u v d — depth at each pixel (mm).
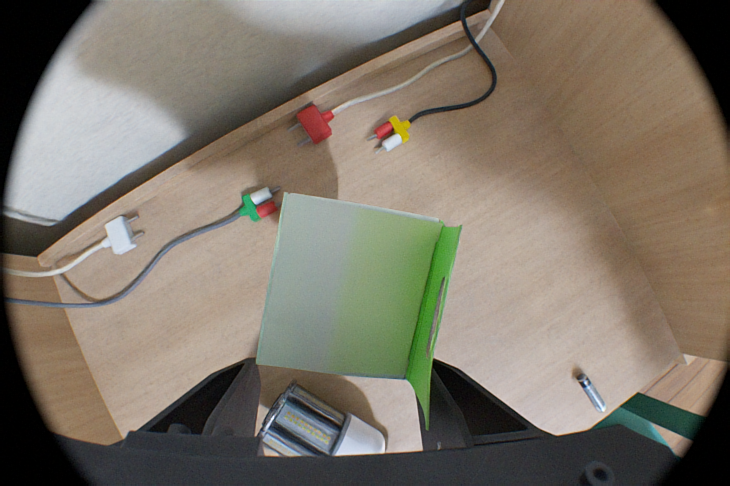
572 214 319
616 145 274
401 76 332
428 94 330
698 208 223
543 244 316
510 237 316
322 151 322
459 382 103
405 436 296
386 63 318
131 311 304
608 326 308
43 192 287
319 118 313
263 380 299
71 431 237
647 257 301
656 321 309
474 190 320
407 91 330
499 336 306
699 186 214
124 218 306
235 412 86
